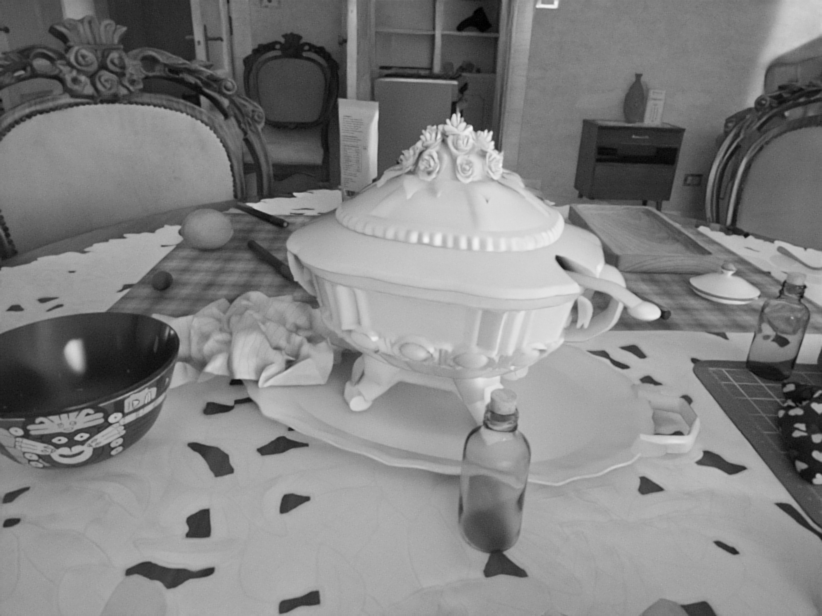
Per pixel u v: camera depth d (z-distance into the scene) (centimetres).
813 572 35.3
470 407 45.2
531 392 51.4
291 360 50.8
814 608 33.0
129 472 40.8
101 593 32.0
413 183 40.5
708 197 138.8
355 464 42.6
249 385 48.5
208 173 110.9
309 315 59.4
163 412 47.4
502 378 53.3
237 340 48.0
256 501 38.8
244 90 354.0
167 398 49.2
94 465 41.3
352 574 33.8
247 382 48.9
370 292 40.3
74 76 97.5
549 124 370.3
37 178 95.1
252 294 61.1
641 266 80.6
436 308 39.4
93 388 46.0
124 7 487.9
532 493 40.6
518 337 40.0
